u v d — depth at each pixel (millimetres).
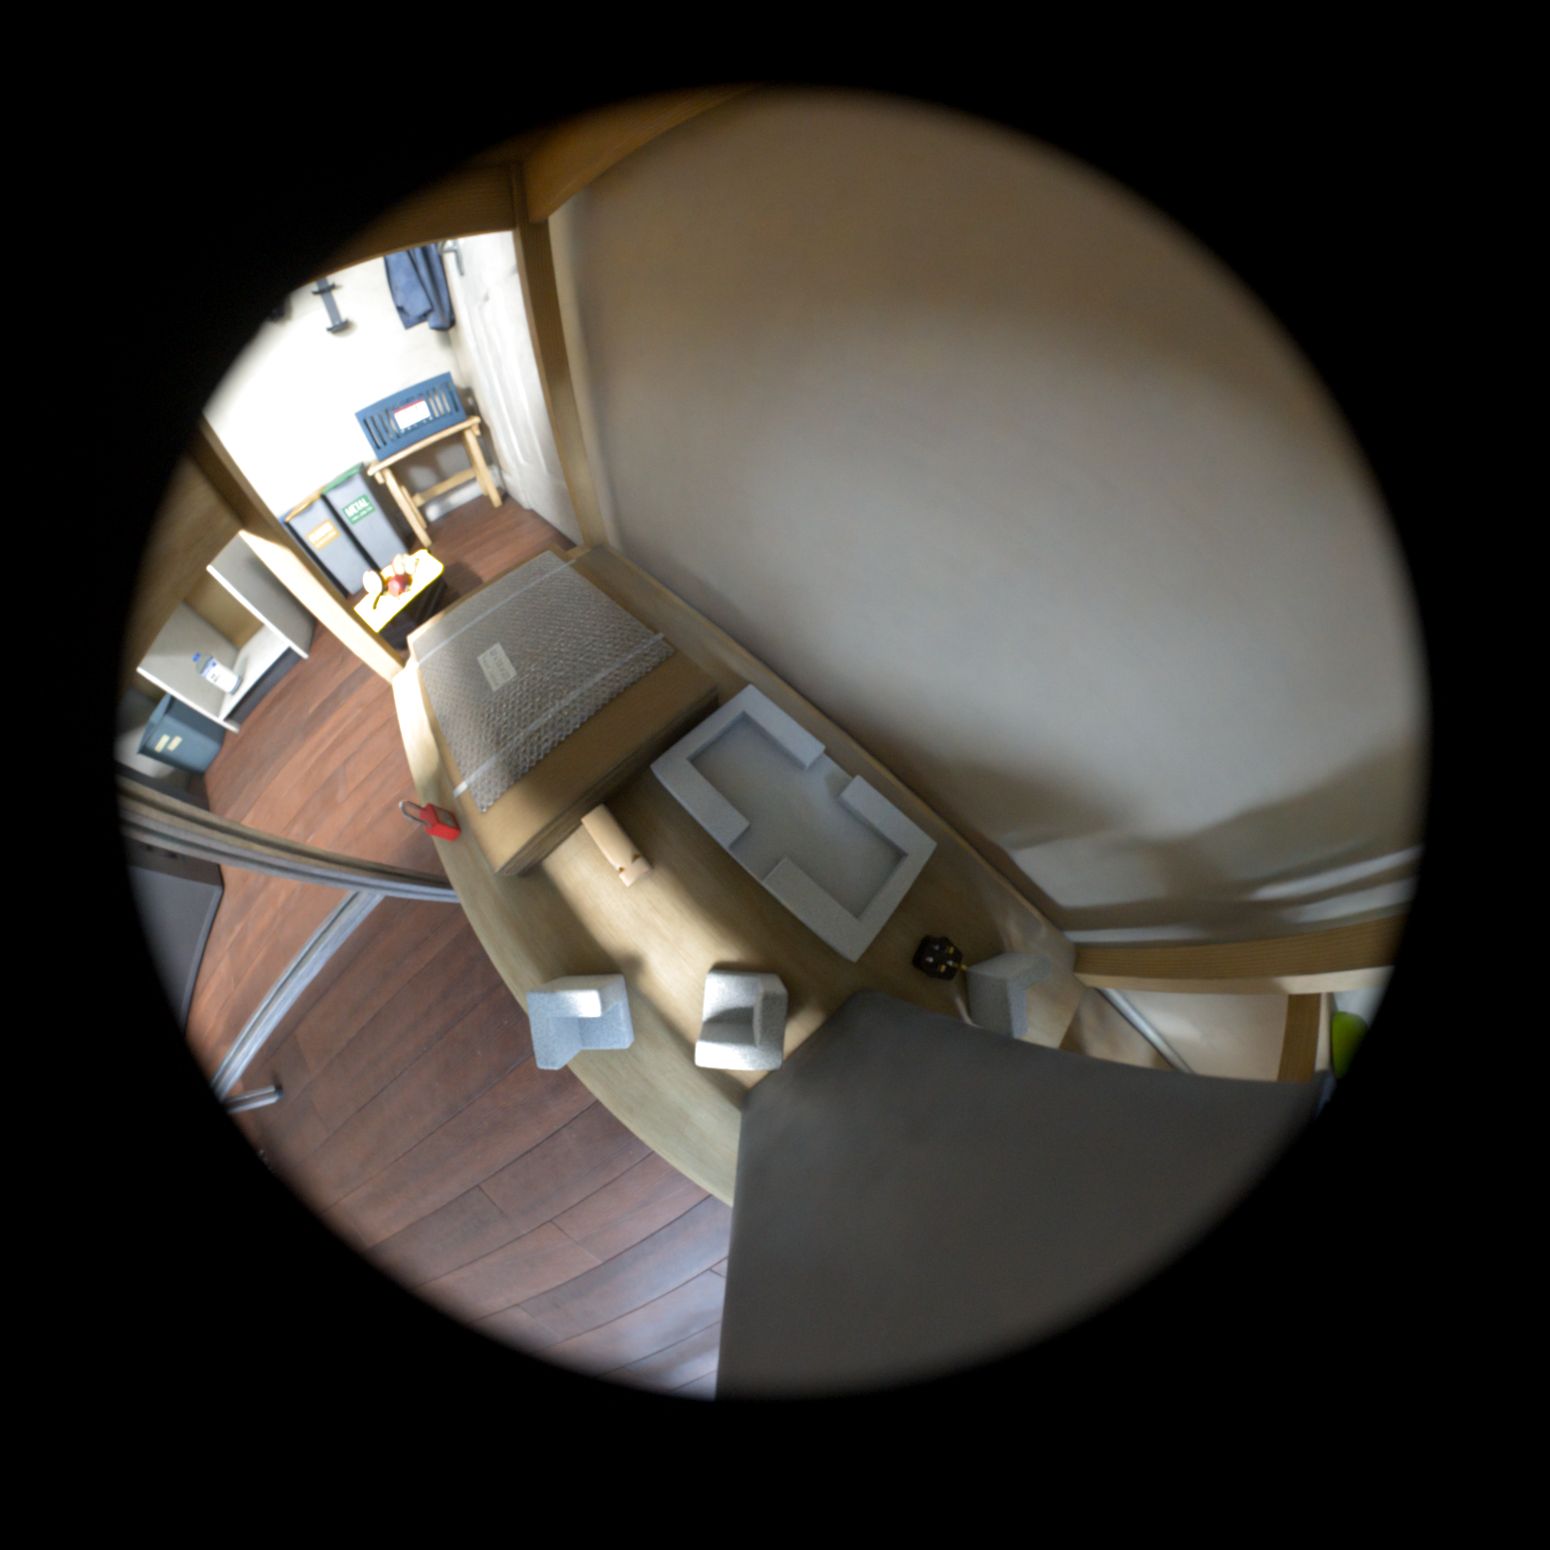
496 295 254
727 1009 262
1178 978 168
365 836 427
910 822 354
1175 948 194
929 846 343
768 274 132
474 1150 214
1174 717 160
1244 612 88
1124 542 133
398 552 836
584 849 337
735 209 86
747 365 216
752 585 457
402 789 492
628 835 352
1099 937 338
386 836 441
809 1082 194
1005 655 259
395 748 529
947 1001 297
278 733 452
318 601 222
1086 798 266
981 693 304
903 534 257
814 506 299
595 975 274
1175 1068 264
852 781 371
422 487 882
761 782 375
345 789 455
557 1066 178
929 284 94
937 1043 144
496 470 1055
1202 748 148
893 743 461
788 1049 265
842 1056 201
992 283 74
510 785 297
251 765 377
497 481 1161
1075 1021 342
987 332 101
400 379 471
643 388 304
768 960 309
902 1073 140
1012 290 72
